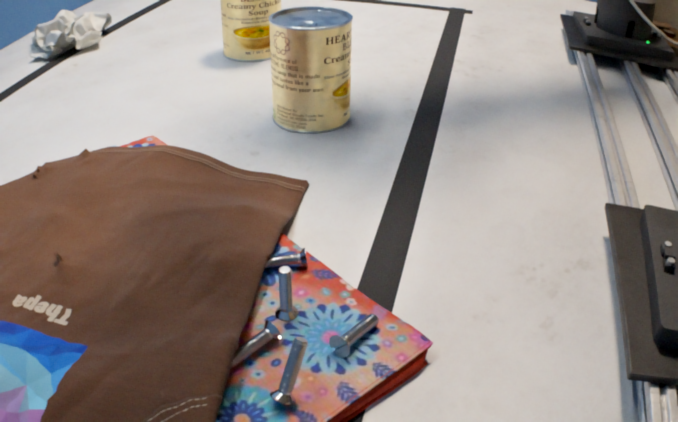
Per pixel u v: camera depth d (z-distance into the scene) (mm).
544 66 791
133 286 364
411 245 456
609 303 400
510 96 697
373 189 520
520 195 516
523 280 422
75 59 814
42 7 972
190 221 419
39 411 273
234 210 435
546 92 713
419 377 349
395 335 361
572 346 367
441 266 435
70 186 468
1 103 692
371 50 818
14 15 902
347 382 331
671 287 350
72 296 360
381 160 562
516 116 650
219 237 405
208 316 350
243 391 323
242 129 613
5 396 268
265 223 432
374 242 458
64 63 802
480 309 398
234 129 613
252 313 374
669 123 658
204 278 377
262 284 397
